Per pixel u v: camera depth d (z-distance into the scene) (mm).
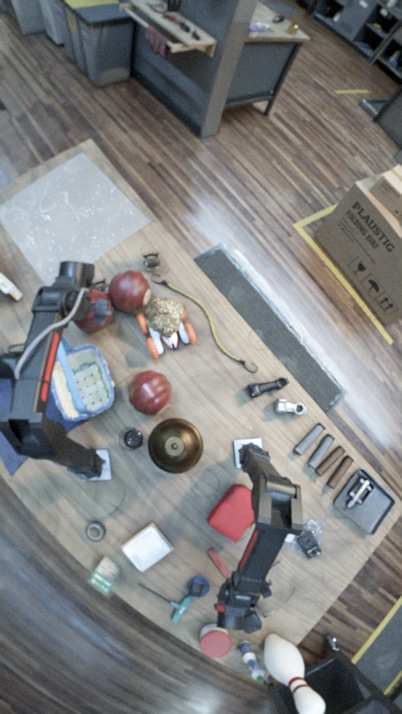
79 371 687
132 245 772
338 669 1680
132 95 1362
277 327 1893
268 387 930
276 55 1299
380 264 1910
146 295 728
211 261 1707
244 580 535
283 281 1938
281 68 1465
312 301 2031
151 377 701
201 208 1683
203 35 884
